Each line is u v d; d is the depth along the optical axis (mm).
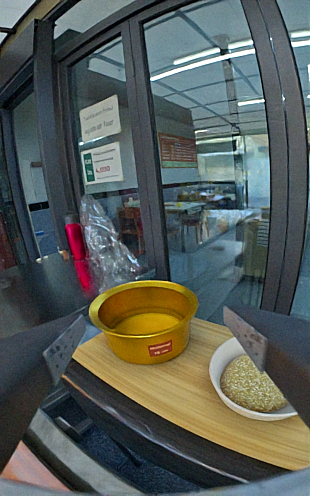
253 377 240
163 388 272
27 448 206
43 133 1054
